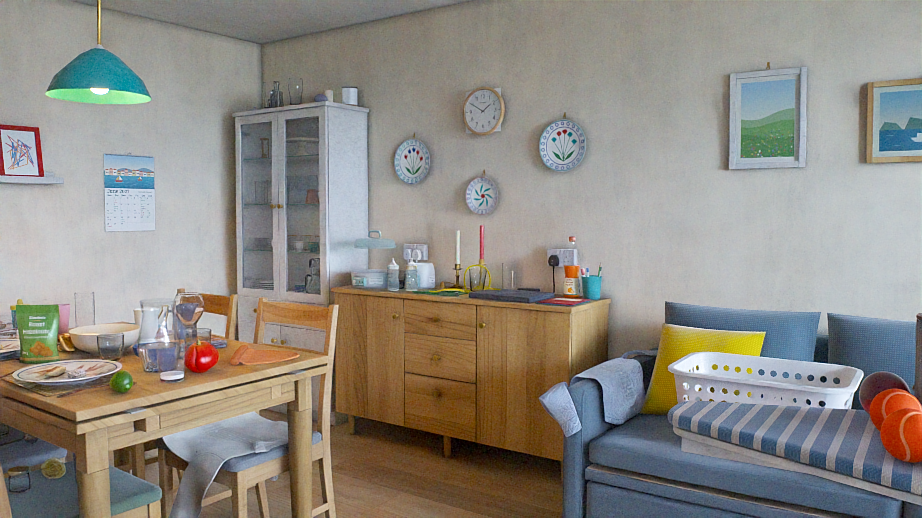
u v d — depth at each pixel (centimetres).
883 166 266.5
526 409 314.0
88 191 372.3
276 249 412.7
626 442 238.3
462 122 376.0
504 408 320.5
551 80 345.2
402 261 403.6
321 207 390.2
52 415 165.4
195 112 424.7
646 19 316.8
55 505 175.7
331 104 386.9
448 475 323.9
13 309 285.1
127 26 386.5
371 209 415.1
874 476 82.7
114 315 386.6
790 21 282.8
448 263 385.4
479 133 365.9
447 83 380.3
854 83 270.8
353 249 406.9
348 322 373.0
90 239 374.1
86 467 164.2
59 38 356.2
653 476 234.4
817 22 277.1
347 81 421.3
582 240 340.0
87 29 368.1
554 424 306.4
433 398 343.3
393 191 405.0
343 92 402.9
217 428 239.6
